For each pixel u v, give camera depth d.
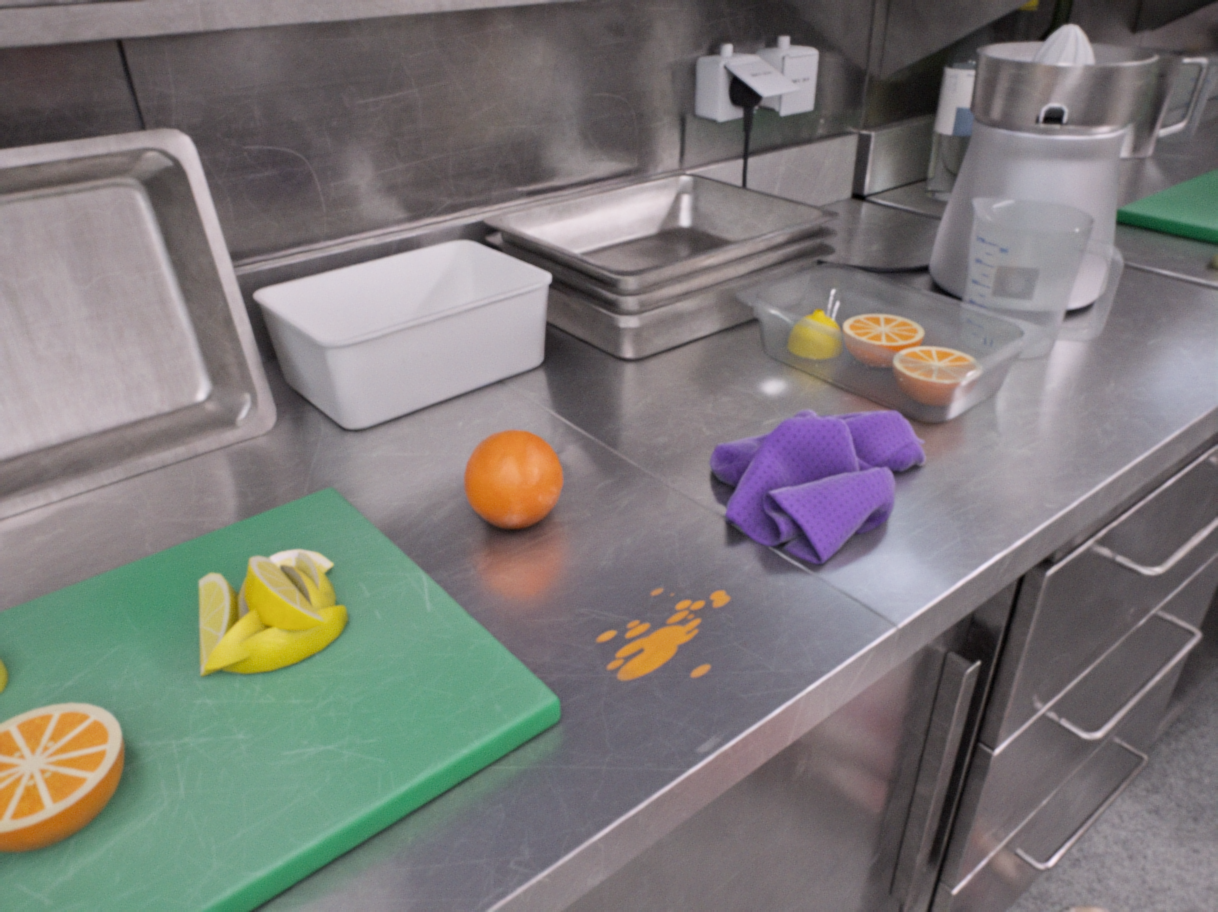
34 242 0.785
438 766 0.481
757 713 0.535
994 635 0.828
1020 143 0.974
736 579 0.642
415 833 0.469
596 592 0.632
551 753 0.512
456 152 1.026
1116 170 0.994
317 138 0.924
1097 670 0.999
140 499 0.742
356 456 0.796
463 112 1.012
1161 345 0.969
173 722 0.509
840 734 0.756
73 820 0.424
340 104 0.925
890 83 1.443
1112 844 1.479
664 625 0.602
